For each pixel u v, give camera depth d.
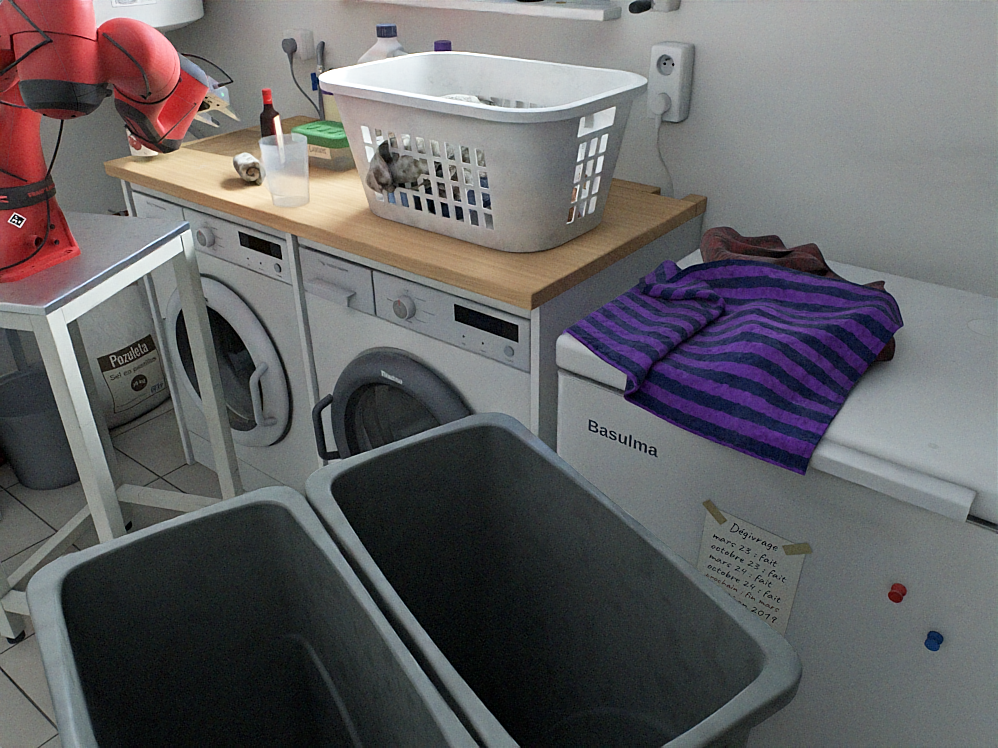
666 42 1.674
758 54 1.583
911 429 1.066
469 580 1.162
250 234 1.839
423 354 1.636
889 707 1.184
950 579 1.050
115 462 2.157
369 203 1.679
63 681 0.719
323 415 1.948
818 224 1.637
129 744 0.949
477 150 1.537
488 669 1.251
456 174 1.528
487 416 1.074
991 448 1.027
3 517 2.298
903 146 1.488
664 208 1.695
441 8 1.999
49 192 1.561
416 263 1.487
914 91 1.444
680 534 1.303
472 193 1.582
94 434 1.553
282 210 1.716
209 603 0.953
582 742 1.099
